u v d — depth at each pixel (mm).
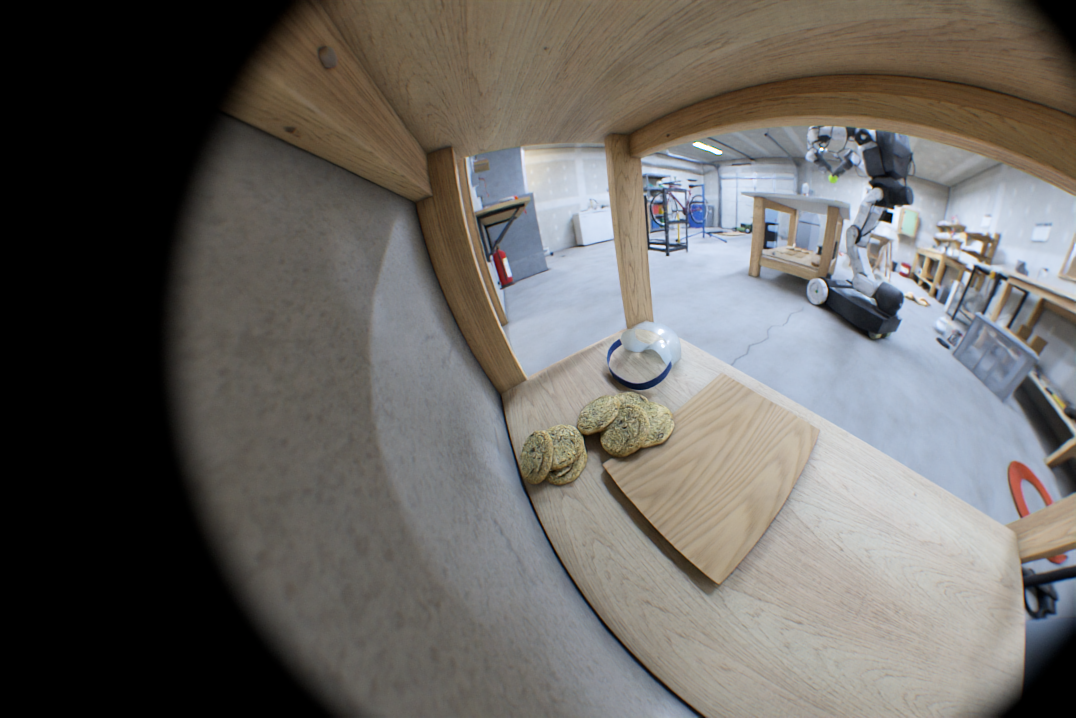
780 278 1790
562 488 251
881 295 809
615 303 1410
